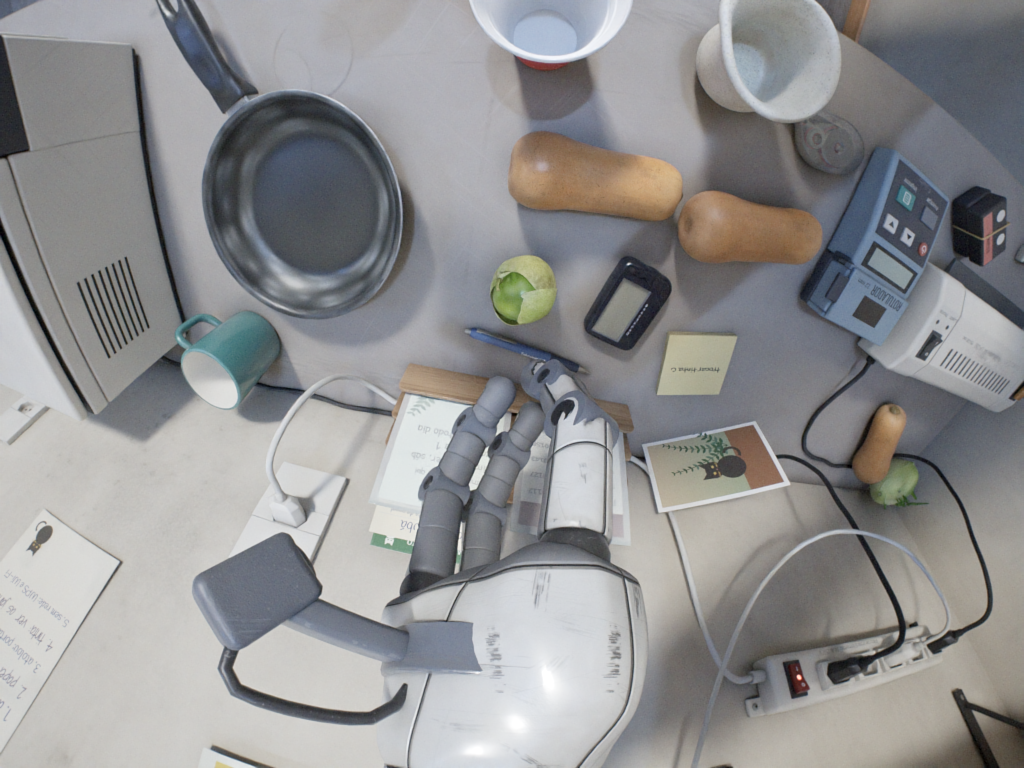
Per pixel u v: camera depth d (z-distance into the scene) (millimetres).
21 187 143
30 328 182
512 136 251
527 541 347
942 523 338
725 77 163
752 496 431
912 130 172
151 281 316
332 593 273
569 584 75
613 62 207
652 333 344
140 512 274
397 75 226
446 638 74
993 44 203
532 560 81
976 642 225
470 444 167
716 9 166
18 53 99
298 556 72
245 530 288
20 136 127
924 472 394
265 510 309
